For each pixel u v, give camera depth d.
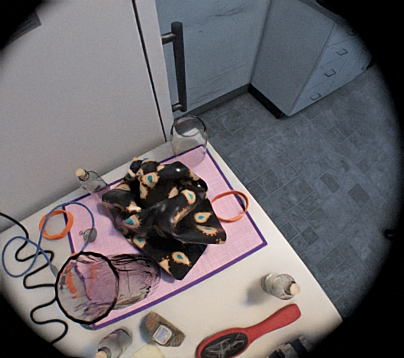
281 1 0.989
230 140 1.505
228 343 0.284
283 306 0.317
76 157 0.392
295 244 1.141
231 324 0.310
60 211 0.402
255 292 0.331
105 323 0.314
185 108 0.505
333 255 1.091
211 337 0.296
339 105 1.625
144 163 0.405
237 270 0.350
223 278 0.346
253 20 1.125
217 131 1.550
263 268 0.349
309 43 1.002
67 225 0.382
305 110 1.609
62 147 0.352
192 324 0.314
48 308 0.328
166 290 0.337
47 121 0.295
